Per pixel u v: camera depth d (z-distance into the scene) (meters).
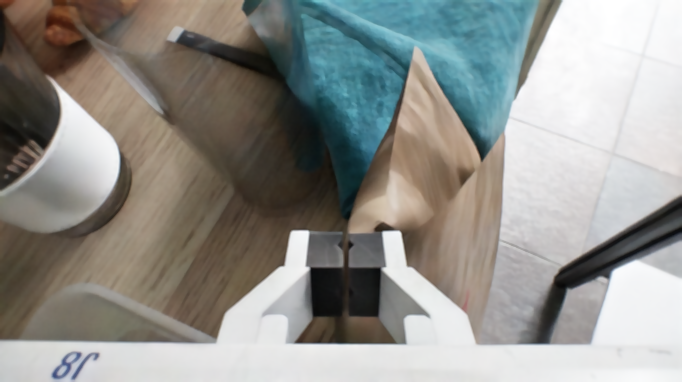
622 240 0.793
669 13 1.353
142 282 0.246
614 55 1.314
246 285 0.240
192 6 0.321
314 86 0.236
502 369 0.076
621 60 1.305
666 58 1.294
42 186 0.204
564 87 1.288
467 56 0.272
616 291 0.847
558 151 1.215
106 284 0.247
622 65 1.298
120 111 0.291
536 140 1.233
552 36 1.359
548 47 1.345
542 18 0.931
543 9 0.911
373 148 0.236
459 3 0.295
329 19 0.255
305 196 0.256
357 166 0.234
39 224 0.226
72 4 0.295
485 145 0.266
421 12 0.296
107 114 0.291
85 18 0.297
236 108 0.284
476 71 0.266
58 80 0.306
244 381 0.075
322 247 0.119
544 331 1.046
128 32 0.317
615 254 0.796
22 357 0.079
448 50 0.276
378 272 0.113
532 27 0.963
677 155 1.179
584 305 1.060
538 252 1.117
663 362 0.077
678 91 1.250
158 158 0.275
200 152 0.274
